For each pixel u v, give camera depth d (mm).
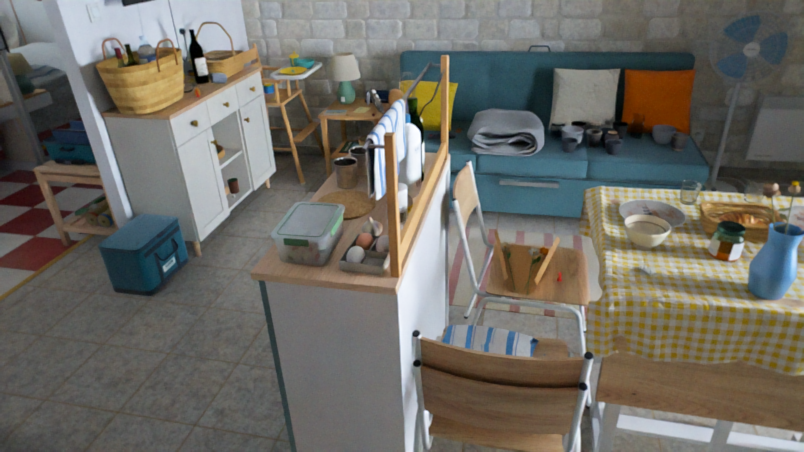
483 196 3356
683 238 1702
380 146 1132
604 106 3401
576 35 3589
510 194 3309
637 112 3365
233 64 3360
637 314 1453
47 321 2675
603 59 3463
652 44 3516
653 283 1502
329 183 1754
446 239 2078
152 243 2782
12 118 4113
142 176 2921
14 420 2141
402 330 1409
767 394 1487
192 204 2948
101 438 2047
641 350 1495
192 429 2066
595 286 2744
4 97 4102
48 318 2695
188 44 3448
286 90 4062
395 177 1154
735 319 1394
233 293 2816
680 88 3304
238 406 2153
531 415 1178
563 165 3138
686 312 1419
